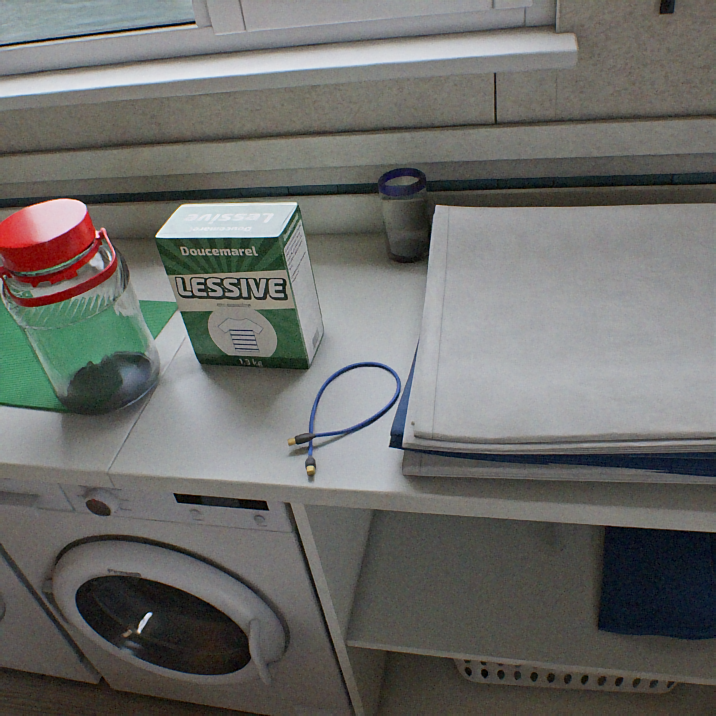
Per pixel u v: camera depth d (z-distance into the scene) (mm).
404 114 1259
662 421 809
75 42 1335
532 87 1185
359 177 1349
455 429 853
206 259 998
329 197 1354
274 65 1191
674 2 1053
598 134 1189
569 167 1254
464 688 1524
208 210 1037
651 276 1054
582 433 820
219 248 981
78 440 1038
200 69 1235
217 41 1282
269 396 1056
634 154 1198
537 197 1268
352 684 1313
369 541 1381
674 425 802
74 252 936
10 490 1170
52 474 1011
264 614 1216
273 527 1079
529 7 1144
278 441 981
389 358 1086
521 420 848
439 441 848
